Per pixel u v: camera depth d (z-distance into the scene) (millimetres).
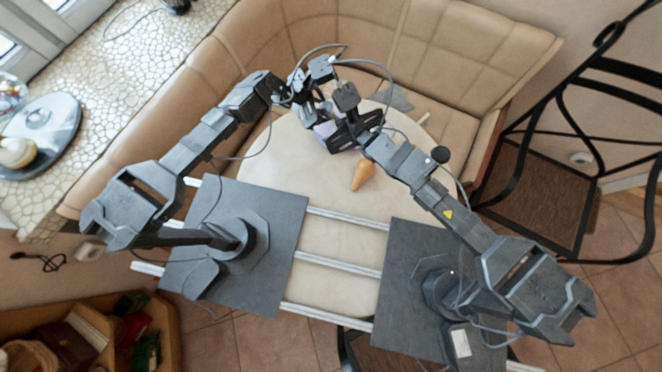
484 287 338
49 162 743
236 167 1173
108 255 1021
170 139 865
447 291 643
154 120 799
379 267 764
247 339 1349
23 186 739
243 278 731
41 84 854
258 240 756
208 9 958
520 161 917
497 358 667
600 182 1451
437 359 667
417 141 896
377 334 685
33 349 772
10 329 789
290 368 1307
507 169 1174
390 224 778
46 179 746
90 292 1023
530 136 966
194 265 691
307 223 806
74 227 883
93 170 728
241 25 938
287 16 1077
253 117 425
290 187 844
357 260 771
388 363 938
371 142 475
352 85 452
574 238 1070
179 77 835
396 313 701
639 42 834
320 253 777
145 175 363
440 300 637
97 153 773
